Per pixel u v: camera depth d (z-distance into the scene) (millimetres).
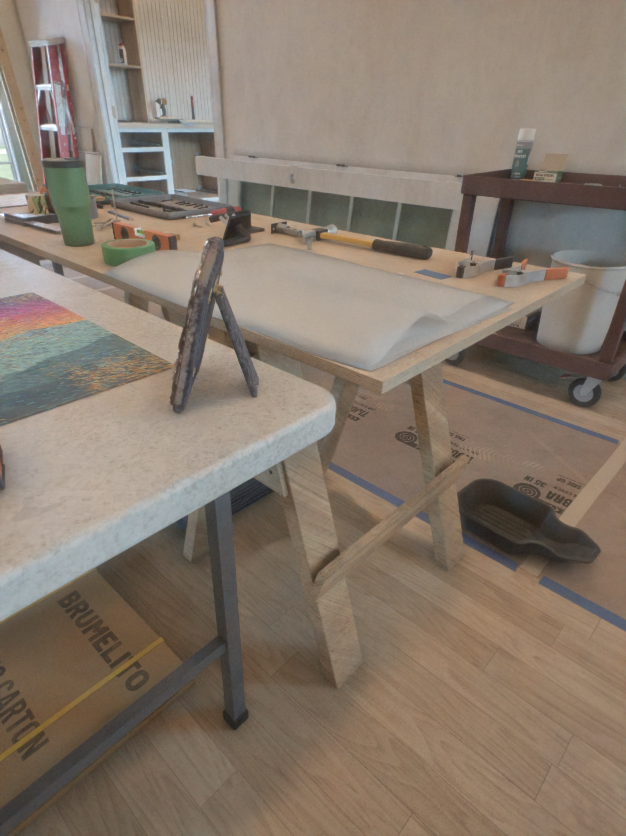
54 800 922
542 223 2471
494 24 2326
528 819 920
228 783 956
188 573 1379
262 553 1446
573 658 1188
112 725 787
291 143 3303
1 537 411
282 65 3146
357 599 1315
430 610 1291
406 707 1081
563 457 1885
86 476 480
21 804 701
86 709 1028
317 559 1029
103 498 453
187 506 489
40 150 5425
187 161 6622
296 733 1032
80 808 922
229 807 924
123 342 757
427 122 2672
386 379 628
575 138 2267
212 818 910
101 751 773
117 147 4751
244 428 558
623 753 1018
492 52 2367
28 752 962
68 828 898
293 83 3137
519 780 971
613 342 2014
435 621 1263
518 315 869
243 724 1045
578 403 2219
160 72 6019
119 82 5742
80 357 706
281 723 1048
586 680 1143
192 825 901
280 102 3250
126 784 953
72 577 422
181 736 1024
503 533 1422
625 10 2023
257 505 1623
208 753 999
